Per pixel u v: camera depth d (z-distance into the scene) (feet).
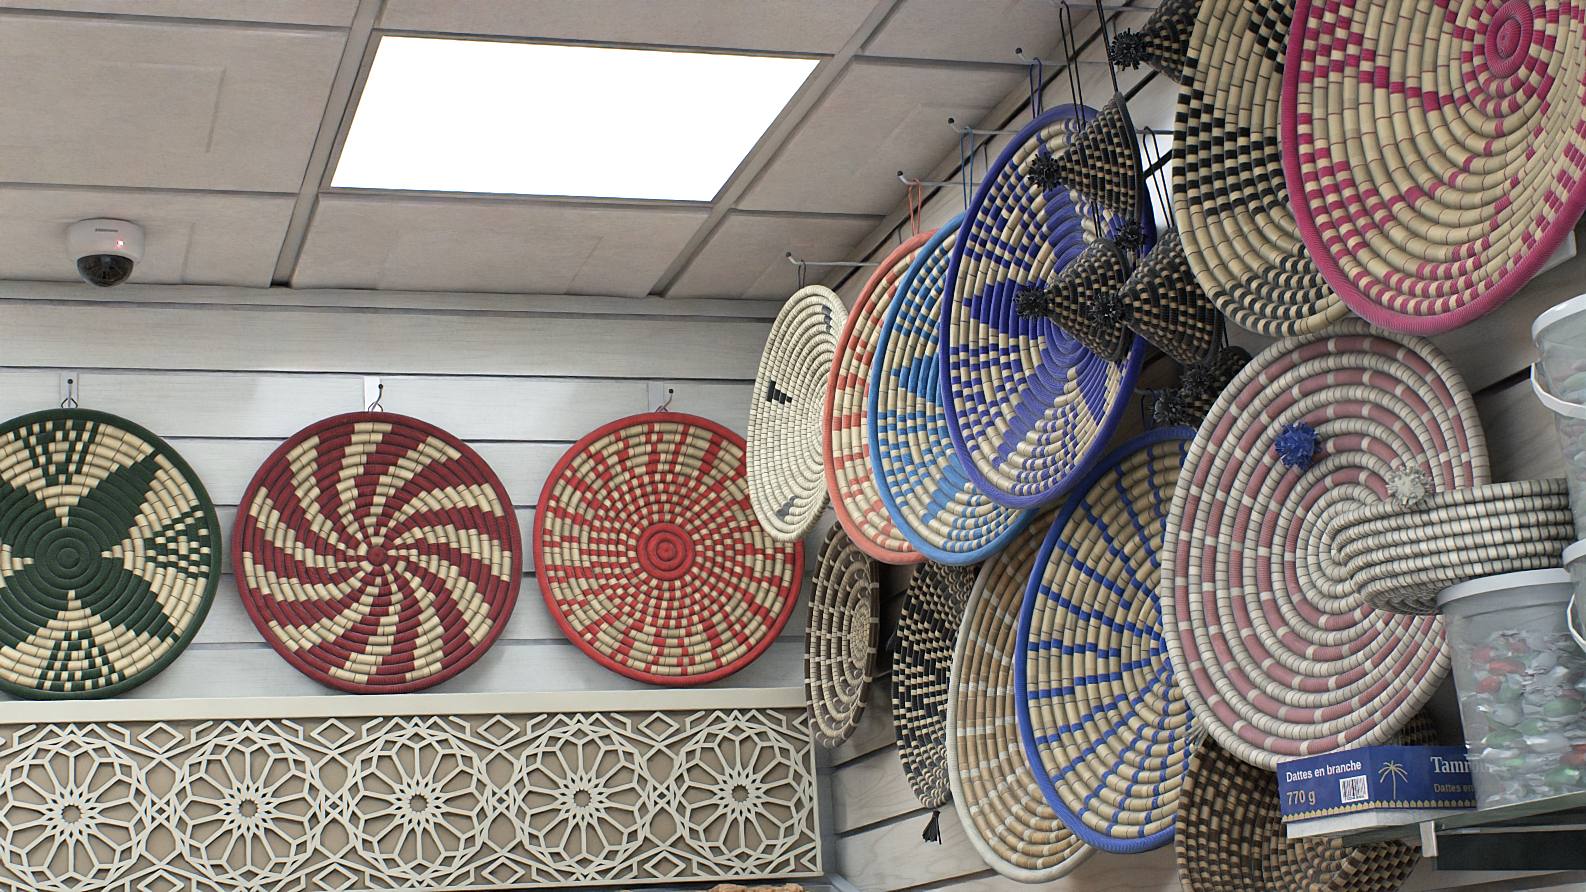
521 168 11.620
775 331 12.387
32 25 9.664
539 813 12.585
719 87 10.779
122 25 9.717
